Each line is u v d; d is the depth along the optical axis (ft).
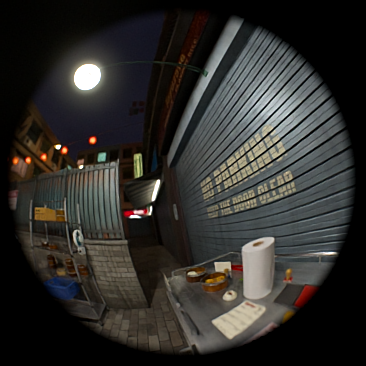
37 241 2.108
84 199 4.342
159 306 3.151
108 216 4.436
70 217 3.728
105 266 3.312
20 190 2.408
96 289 2.610
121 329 1.290
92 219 4.141
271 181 2.015
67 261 2.251
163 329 1.609
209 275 1.605
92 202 4.383
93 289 2.546
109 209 4.548
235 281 1.321
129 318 1.987
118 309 2.419
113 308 2.391
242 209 2.926
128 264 3.671
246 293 0.818
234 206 3.240
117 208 4.508
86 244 3.373
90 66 1.312
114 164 5.235
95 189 4.609
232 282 1.324
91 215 4.182
